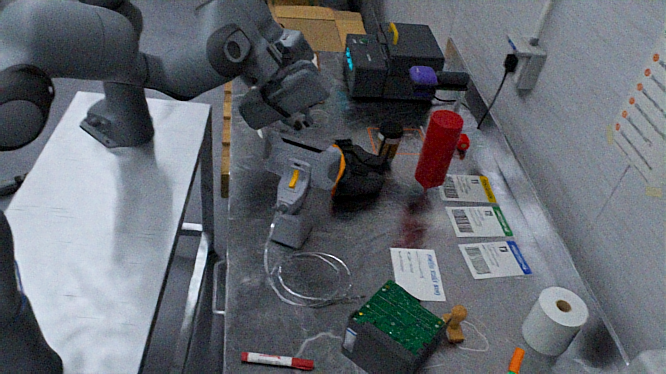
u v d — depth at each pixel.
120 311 1.286
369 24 3.612
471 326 1.206
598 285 1.310
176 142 1.753
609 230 1.274
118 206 1.524
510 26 1.753
